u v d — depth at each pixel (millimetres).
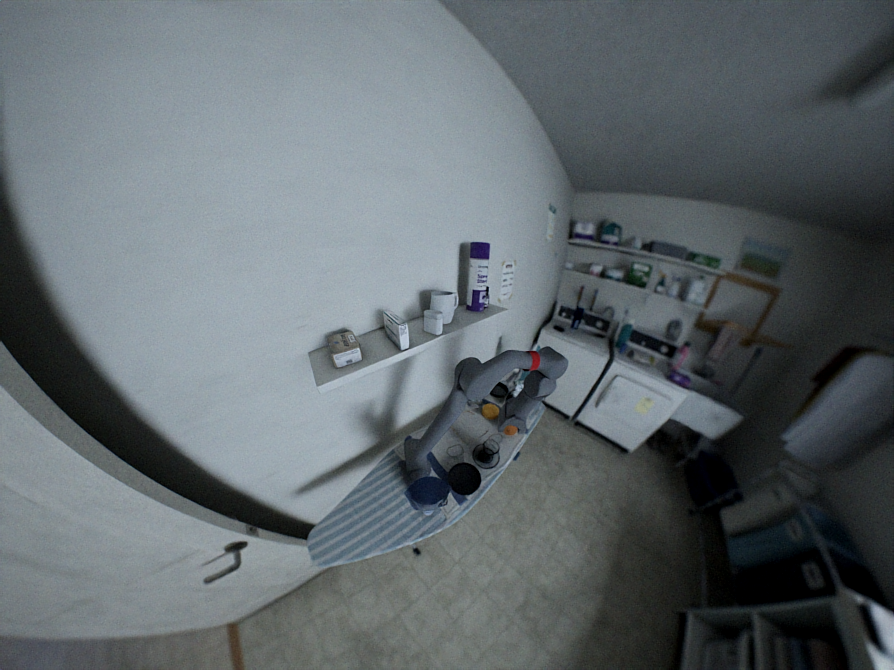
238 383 275
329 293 355
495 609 403
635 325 1239
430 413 841
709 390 625
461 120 331
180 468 191
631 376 942
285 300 298
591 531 634
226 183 146
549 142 653
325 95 155
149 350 135
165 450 166
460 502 433
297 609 337
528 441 1403
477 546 732
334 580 523
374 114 222
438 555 701
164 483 158
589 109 331
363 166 274
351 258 355
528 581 498
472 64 232
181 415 193
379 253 392
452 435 665
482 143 411
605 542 540
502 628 312
